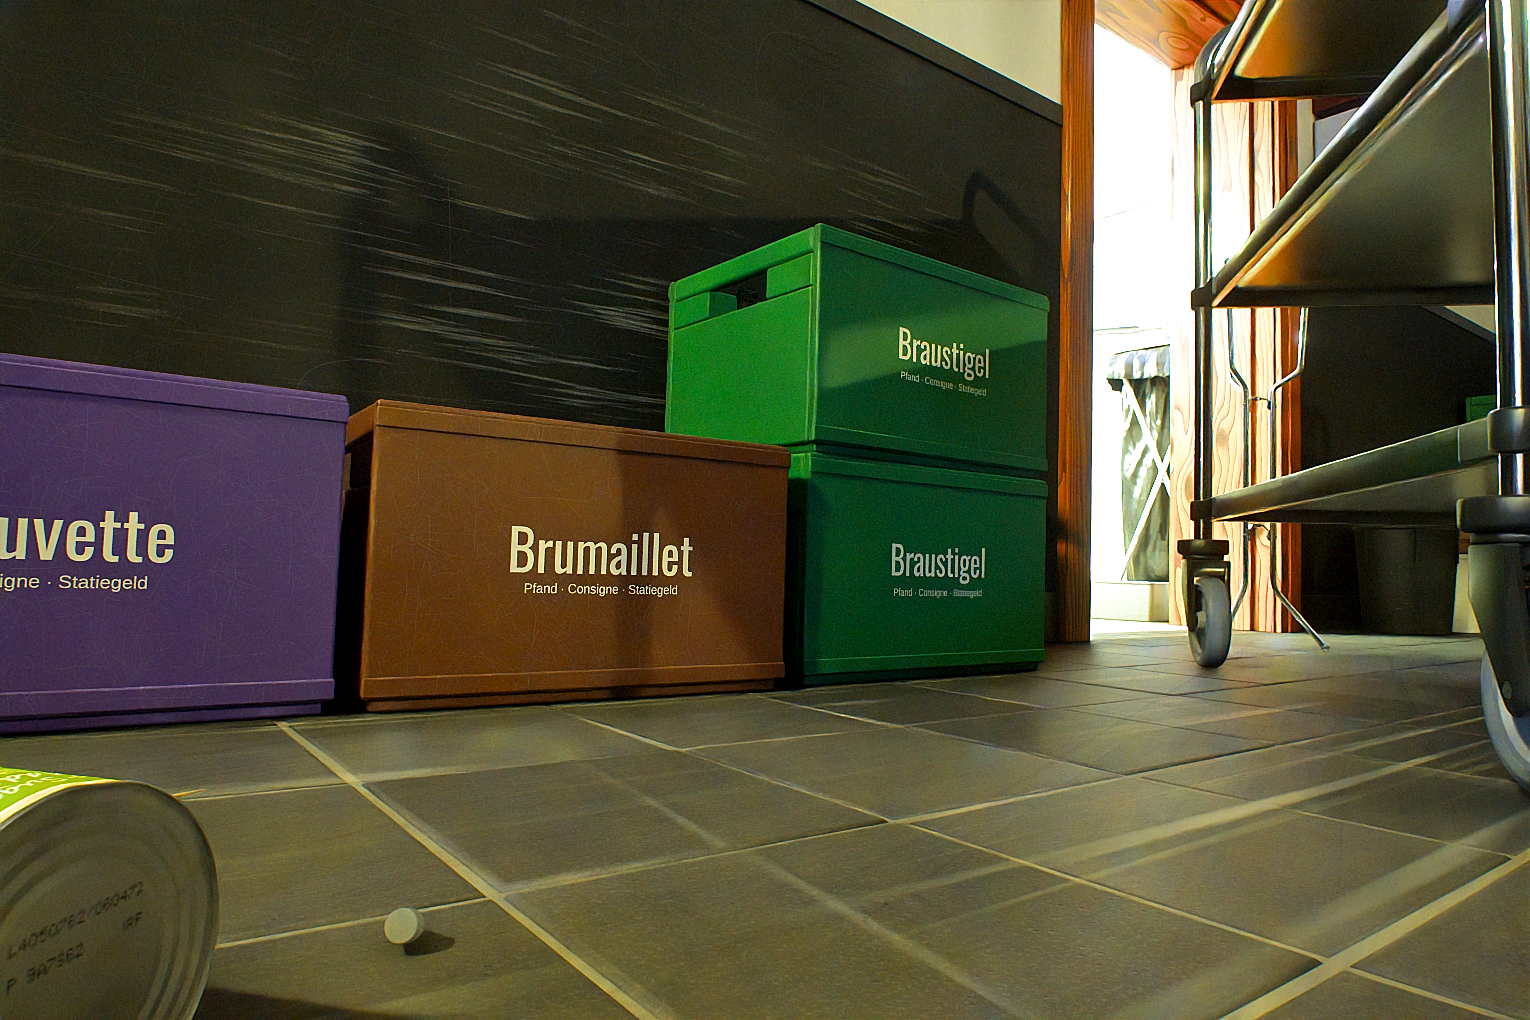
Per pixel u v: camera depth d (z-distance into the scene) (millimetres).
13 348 856
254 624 687
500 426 795
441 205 1098
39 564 608
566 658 824
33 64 869
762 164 1380
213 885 222
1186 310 2498
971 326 1156
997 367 1184
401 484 749
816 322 1006
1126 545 2970
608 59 1233
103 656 629
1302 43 1255
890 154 1537
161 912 207
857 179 1492
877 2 1530
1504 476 583
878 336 1058
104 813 193
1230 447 2382
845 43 1485
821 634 1001
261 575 691
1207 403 1364
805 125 1431
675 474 891
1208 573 1330
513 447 802
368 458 755
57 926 182
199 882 218
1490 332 3287
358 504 776
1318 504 1200
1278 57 1292
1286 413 2307
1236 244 2397
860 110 1500
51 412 614
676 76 1295
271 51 992
